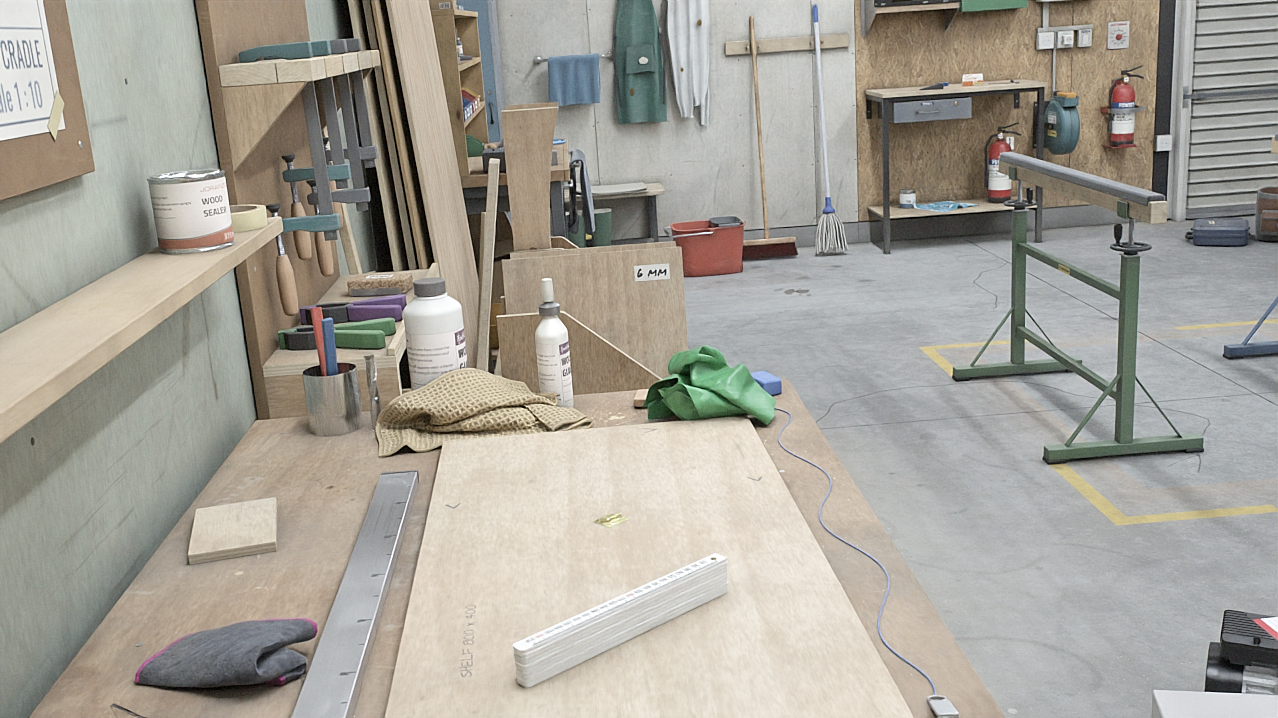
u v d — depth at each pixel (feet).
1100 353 15.495
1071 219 23.802
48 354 3.265
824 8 22.521
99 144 4.458
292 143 7.263
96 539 4.158
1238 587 9.311
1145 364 14.923
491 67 21.001
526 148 12.351
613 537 4.252
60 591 3.851
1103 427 12.885
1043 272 20.165
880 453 12.570
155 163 5.044
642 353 10.657
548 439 5.301
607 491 4.671
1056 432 12.831
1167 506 10.835
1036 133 23.311
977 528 10.648
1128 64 23.103
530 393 5.861
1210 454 11.957
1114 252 21.318
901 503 11.285
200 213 4.699
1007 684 8.213
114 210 4.553
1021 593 9.444
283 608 3.976
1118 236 11.630
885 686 3.214
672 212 23.303
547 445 5.226
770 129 23.017
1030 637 8.791
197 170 4.882
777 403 5.708
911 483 11.736
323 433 5.670
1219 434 12.466
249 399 6.168
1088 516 10.739
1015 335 14.658
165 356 4.983
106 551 4.234
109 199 4.513
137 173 4.825
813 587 3.788
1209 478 11.383
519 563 4.096
